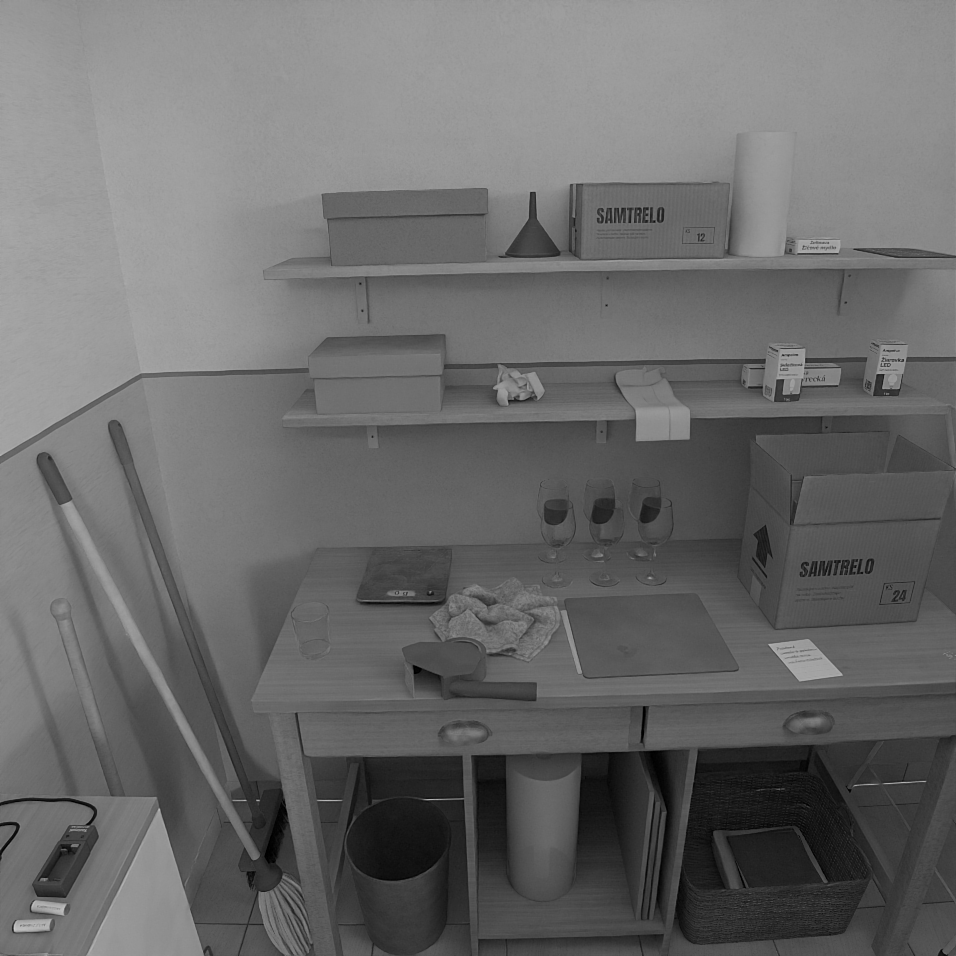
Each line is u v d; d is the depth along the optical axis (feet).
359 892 5.541
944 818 4.835
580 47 4.707
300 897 5.696
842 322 5.411
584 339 5.460
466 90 4.807
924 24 4.633
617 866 6.001
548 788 5.232
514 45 4.703
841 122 4.876
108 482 5.021
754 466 5.046
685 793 4.904
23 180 4.060
